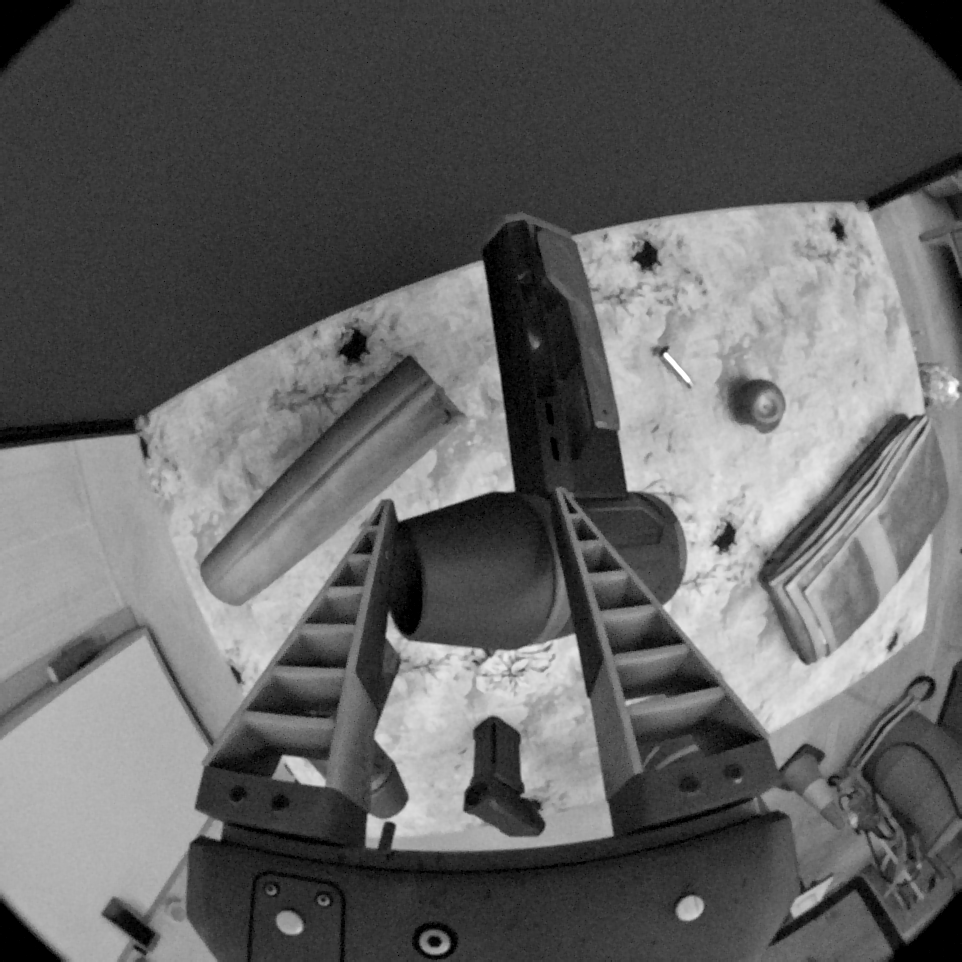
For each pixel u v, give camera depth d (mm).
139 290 254
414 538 161
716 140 282
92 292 215
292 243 307
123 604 1442
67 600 1140
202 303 332
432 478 553
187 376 495
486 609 159
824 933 143
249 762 90
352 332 528
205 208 208
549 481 205
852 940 109
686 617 571
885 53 87
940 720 1429
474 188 319
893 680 1408
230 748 84
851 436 520
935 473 426
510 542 166
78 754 824
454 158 264
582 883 55
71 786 723
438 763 624
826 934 140
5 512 923
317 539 376
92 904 476
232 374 541
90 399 383
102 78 70
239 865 56
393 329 526
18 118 52
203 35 82
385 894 55
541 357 215
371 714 111
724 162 330
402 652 592
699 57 162
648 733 98
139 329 311
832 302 490
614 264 503
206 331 395
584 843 71
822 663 580
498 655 546
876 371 501
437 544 160
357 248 364
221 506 570
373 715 113
